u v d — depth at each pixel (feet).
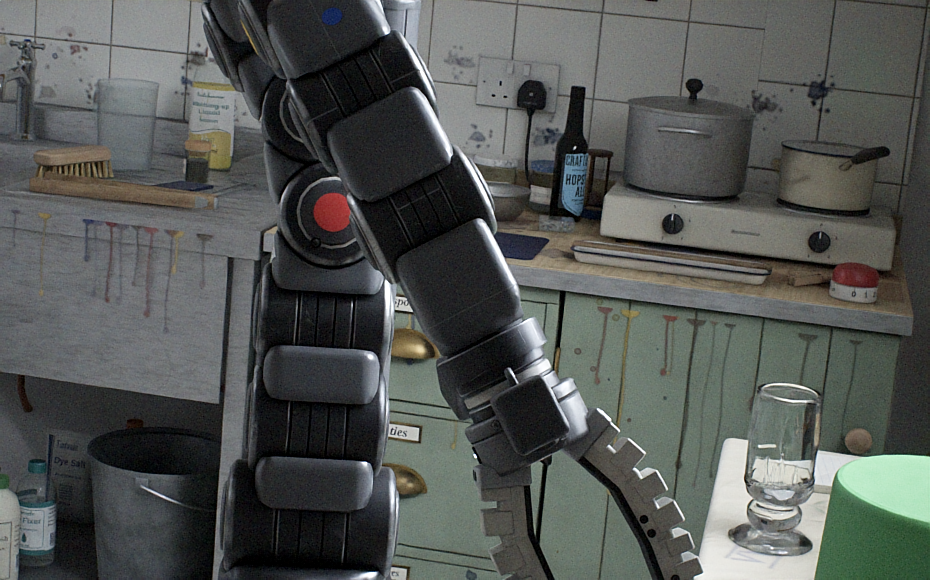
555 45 10.315
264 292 3.122
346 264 3.126
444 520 8.949
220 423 11.239
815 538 5.290
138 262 8.961
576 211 9.785
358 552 3.159
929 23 9.862
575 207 9.774
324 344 3.129
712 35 10.119
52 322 9.123
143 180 9.934
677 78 10.206
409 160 2.373
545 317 8.663
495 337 2.354
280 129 3.119
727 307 8.380
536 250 8.893
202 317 8.946
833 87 10.035
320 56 2.425
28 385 11.467
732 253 9.330
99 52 10.902
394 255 2.367
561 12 10.271
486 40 10.392
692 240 9.239
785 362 8.431
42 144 10.786
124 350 9.069
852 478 3.669
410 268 2.359
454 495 8.912
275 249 3.133
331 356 3.118
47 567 10.290
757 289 8.479
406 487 8.876
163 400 11.290
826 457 6.009
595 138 10.370
